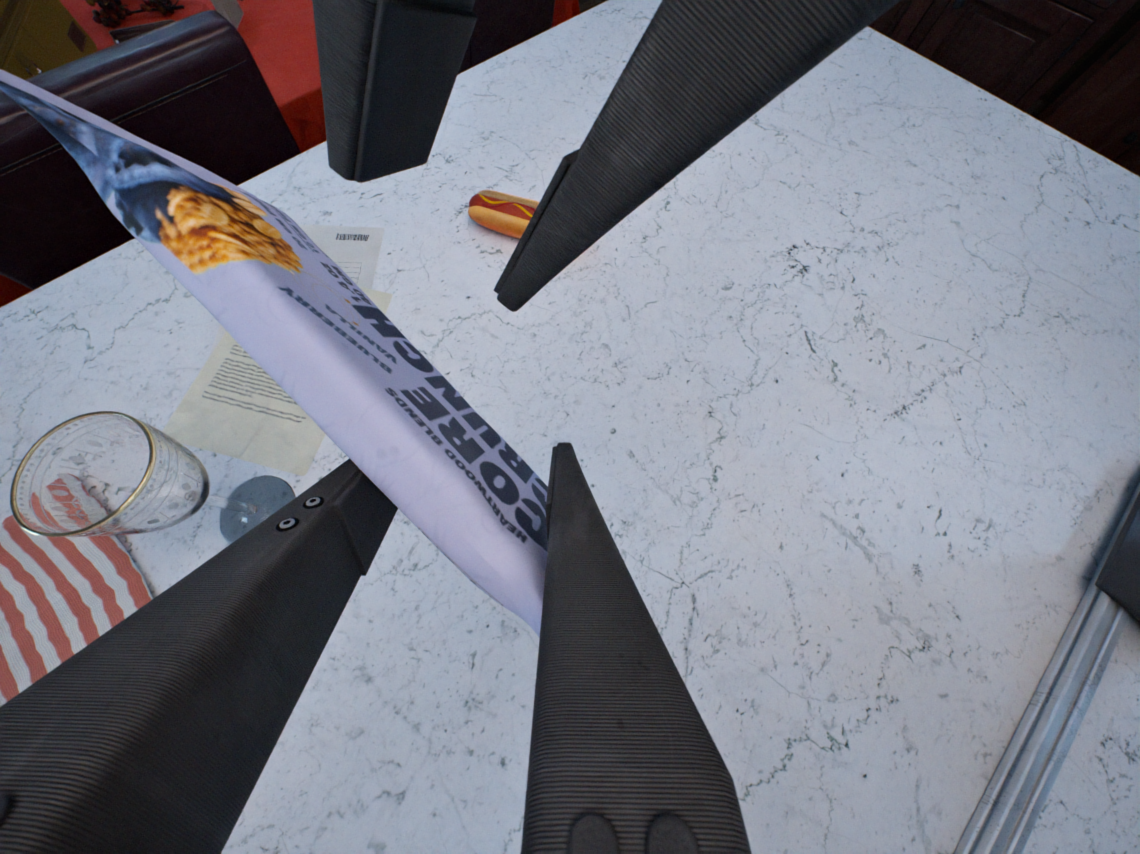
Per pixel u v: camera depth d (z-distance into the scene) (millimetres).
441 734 316
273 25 849
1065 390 451
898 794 314
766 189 541
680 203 525
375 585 351
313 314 87
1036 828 310
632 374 434
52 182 480
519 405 416
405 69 54
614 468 397
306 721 315
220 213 87
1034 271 512
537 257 57
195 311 438
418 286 462
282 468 382
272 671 65
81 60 451
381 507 99
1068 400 447
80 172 491
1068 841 308
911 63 659
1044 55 1468
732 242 506
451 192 515
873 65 652
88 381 405
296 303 85
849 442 418
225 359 419
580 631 54
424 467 84
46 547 330
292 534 72
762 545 377
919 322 475
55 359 412
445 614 345
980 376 453
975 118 616
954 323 477
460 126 559
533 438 404
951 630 358
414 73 56
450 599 350
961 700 339
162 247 82
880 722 331
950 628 359
